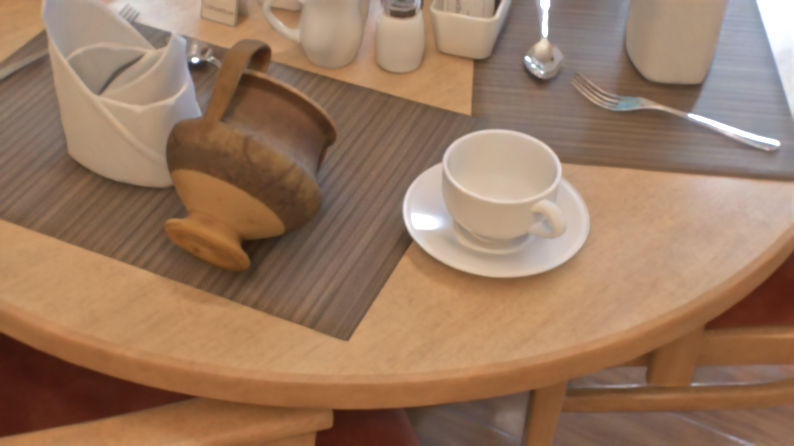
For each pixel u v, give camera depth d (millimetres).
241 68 820
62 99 919
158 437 828
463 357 817
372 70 1091
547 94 1070
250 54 824
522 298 865
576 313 855
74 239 893
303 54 1108
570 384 1749
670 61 1070
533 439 1376
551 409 1336
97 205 925
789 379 1343
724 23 1181
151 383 819
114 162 930
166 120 902
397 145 1001
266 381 796
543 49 1113
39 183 943
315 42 1066
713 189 974
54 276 863
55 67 903
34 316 831
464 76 1090
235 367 801
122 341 816
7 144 981
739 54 1136
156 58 943
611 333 840
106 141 918
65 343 821
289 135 836
